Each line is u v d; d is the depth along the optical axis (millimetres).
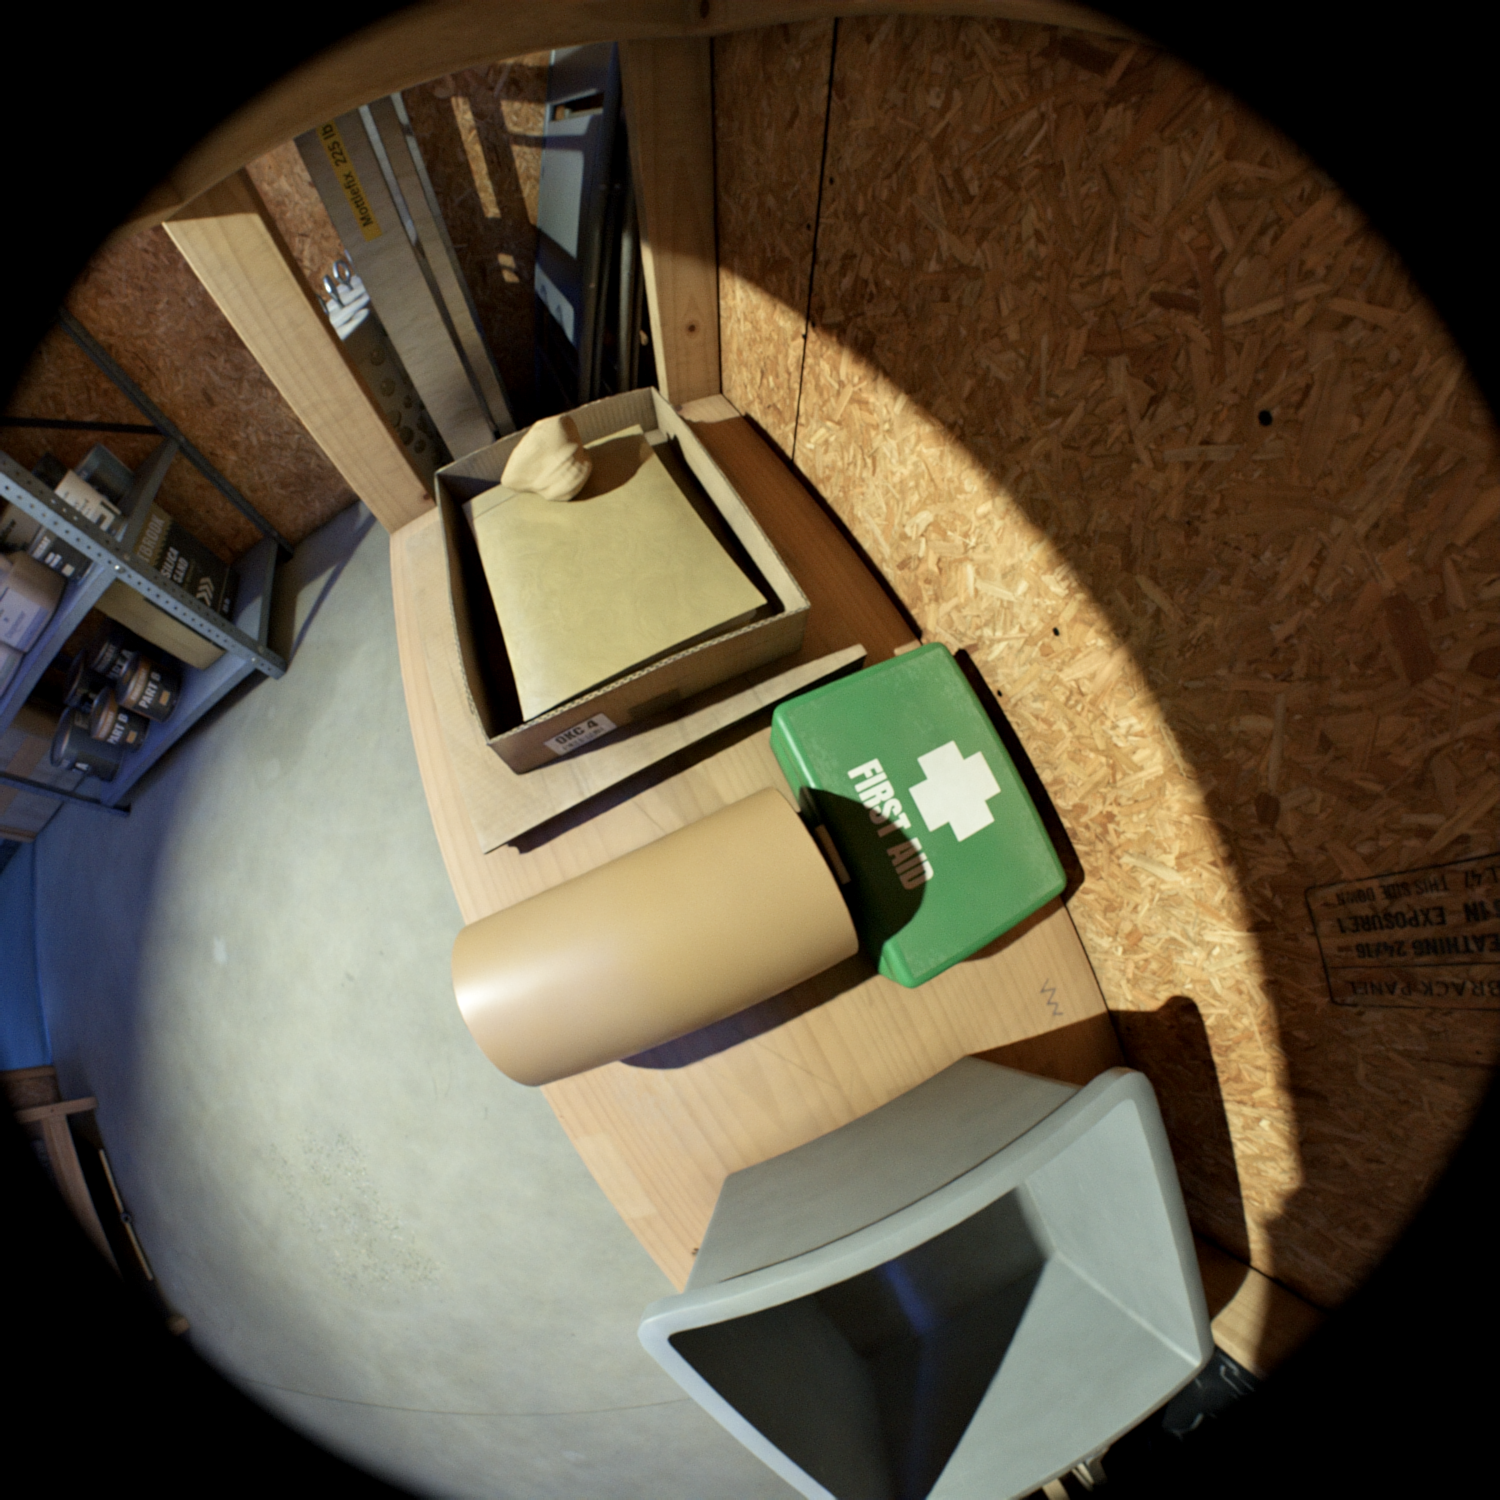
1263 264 64
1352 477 83
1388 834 107
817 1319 279
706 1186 360
